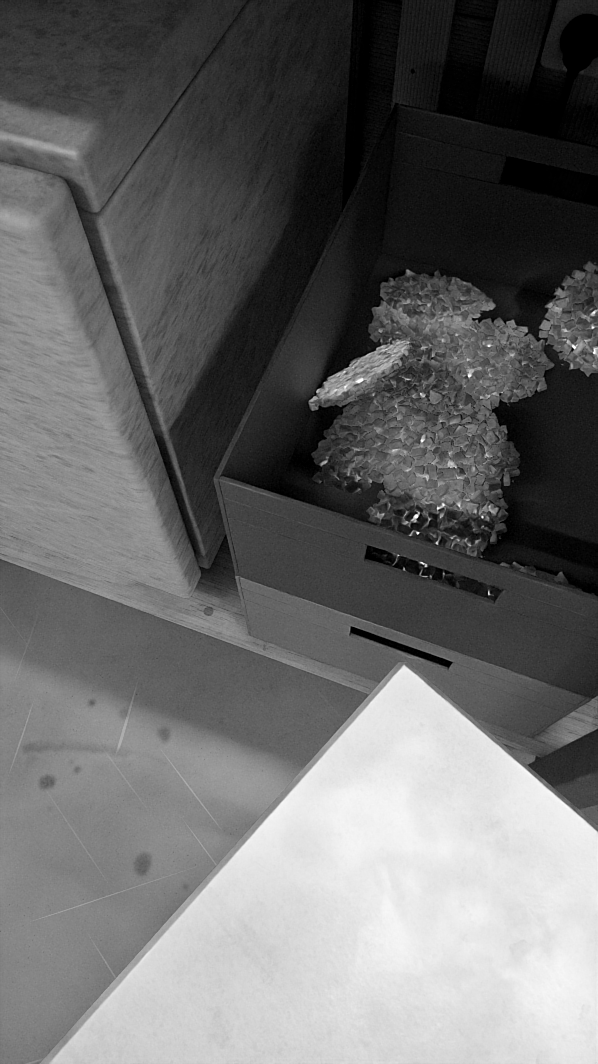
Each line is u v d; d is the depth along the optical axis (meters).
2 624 0.947
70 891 0.806
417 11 0.739
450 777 0.157
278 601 0.619
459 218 0.690
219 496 0.477
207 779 0.856
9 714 0.894
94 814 0.841
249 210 0.552
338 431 0.627
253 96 0.492
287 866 0.150
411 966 0.142
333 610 0.589
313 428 0.664
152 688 0.905
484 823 0.153
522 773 0.158
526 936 0.144
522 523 0.617
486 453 0.569
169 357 0.496
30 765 0.867
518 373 0.670
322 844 0.152
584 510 0.621
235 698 0.898
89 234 0.374
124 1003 0.140
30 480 0.598
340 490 0.634
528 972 0.141
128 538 0.636
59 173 0.344
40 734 0.883
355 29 0.777
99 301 0.386
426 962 0.142
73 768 0.864
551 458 0.645
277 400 0.536
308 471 0.644
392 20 0.770
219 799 0.846
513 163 0.858
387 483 0.589
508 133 0.603
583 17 0.646
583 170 0.607
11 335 0.403
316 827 0.153
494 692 0.620
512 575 0.424
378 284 0.741
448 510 0.576
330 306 0.608
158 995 0.141
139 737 0.879
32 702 0.900
